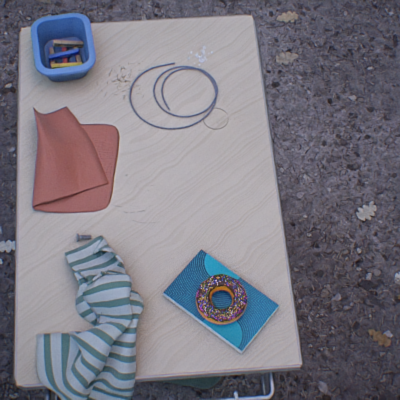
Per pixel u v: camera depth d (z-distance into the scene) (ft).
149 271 6.836
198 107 7.539
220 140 7.391
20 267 6.836
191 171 7.250
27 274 6.810
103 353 6.291
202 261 6.826
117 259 6.800
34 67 7.706
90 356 6.289
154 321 6.650
